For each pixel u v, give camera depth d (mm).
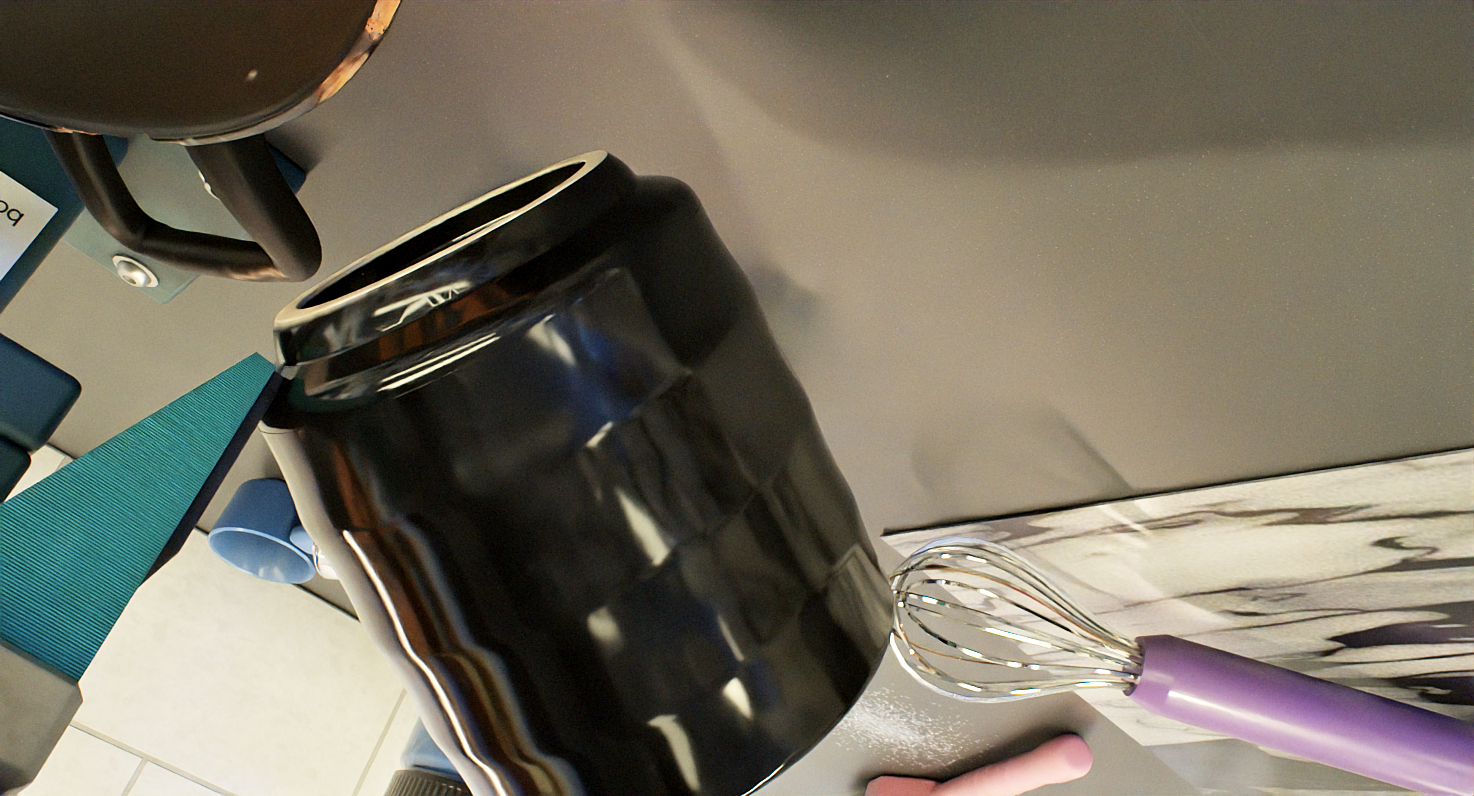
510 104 239
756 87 213
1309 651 313
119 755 537
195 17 194
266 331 367
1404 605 279
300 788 584
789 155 225
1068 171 205
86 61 198
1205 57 177
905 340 261
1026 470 288
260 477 485
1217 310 221
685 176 240
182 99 188
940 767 504
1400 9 161
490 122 246
